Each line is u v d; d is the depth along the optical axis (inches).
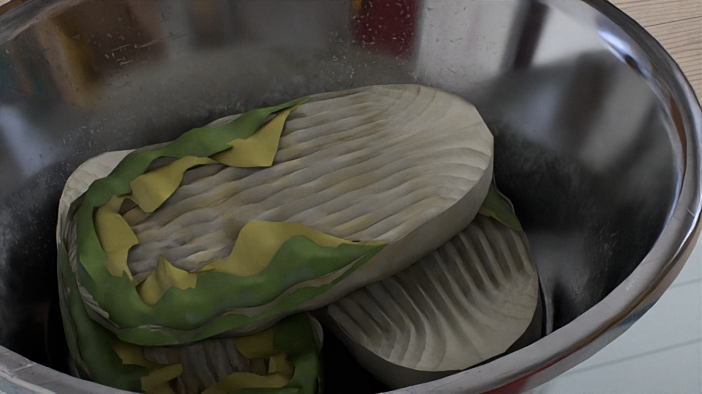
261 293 35.91
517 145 42.78
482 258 38.76
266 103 44.96
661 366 39.72
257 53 44.67
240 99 44.84
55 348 40.44
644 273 33.13
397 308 37.95
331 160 38.29
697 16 52.01
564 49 41.64
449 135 38.37
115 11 43.31
